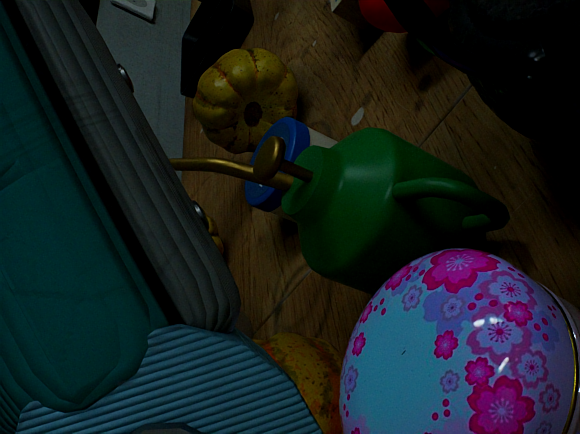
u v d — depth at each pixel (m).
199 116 0.536
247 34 0.809
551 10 0.196
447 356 0.186
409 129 0.402
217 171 0.316
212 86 0.520
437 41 0.177
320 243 0.300
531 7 0.206
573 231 0.260
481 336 0.182
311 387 0.285
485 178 0.322
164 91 0.969
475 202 0.259
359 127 0.460
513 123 0.234
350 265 0.291
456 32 0.243
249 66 0.519
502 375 0.174
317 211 0.293
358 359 0.223
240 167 0.312
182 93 0.850
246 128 0.542
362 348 0.224
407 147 0.301
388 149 0.292
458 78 0.374
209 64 0.826
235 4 0.794
